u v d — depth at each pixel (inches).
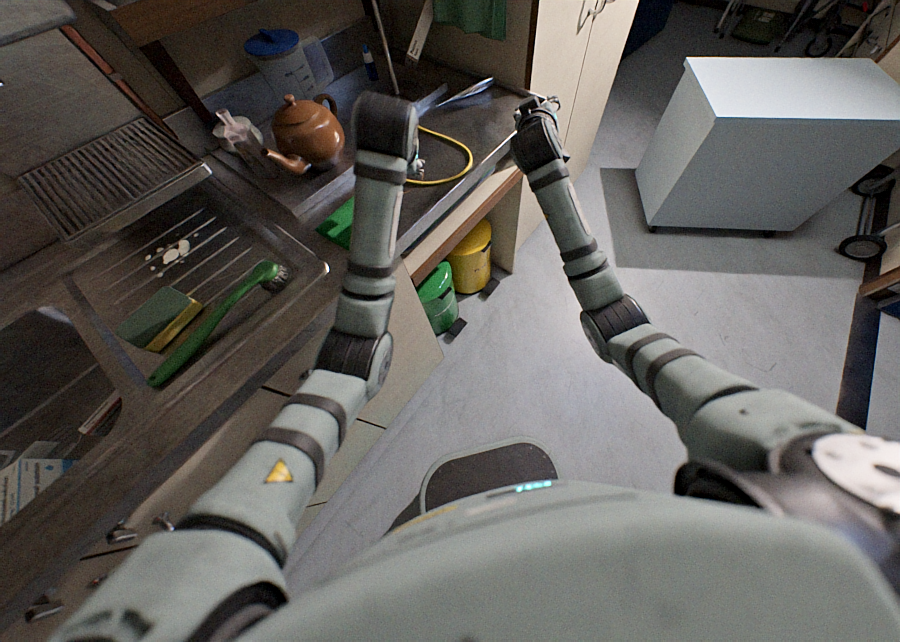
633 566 4.57
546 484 10.53
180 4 21.10
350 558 41.56
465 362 54.47
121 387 18.77
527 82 33.79
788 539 4.69
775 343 54.50
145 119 25.66
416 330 37.09
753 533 4.75
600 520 4.97
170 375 18.97
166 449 16.64
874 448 7.42
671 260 63.88
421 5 34.94
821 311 57.25
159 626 6.78
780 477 7.09
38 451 22.23
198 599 7.28
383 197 14.75
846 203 70.16
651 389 13.93
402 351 36.91
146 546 8.37
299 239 24.31
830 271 61.44
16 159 21.81
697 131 49.29
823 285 59.93
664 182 58.70
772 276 61.27
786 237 65.92
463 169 27.83
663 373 13.26
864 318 56.20
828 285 59.90
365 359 15.80
